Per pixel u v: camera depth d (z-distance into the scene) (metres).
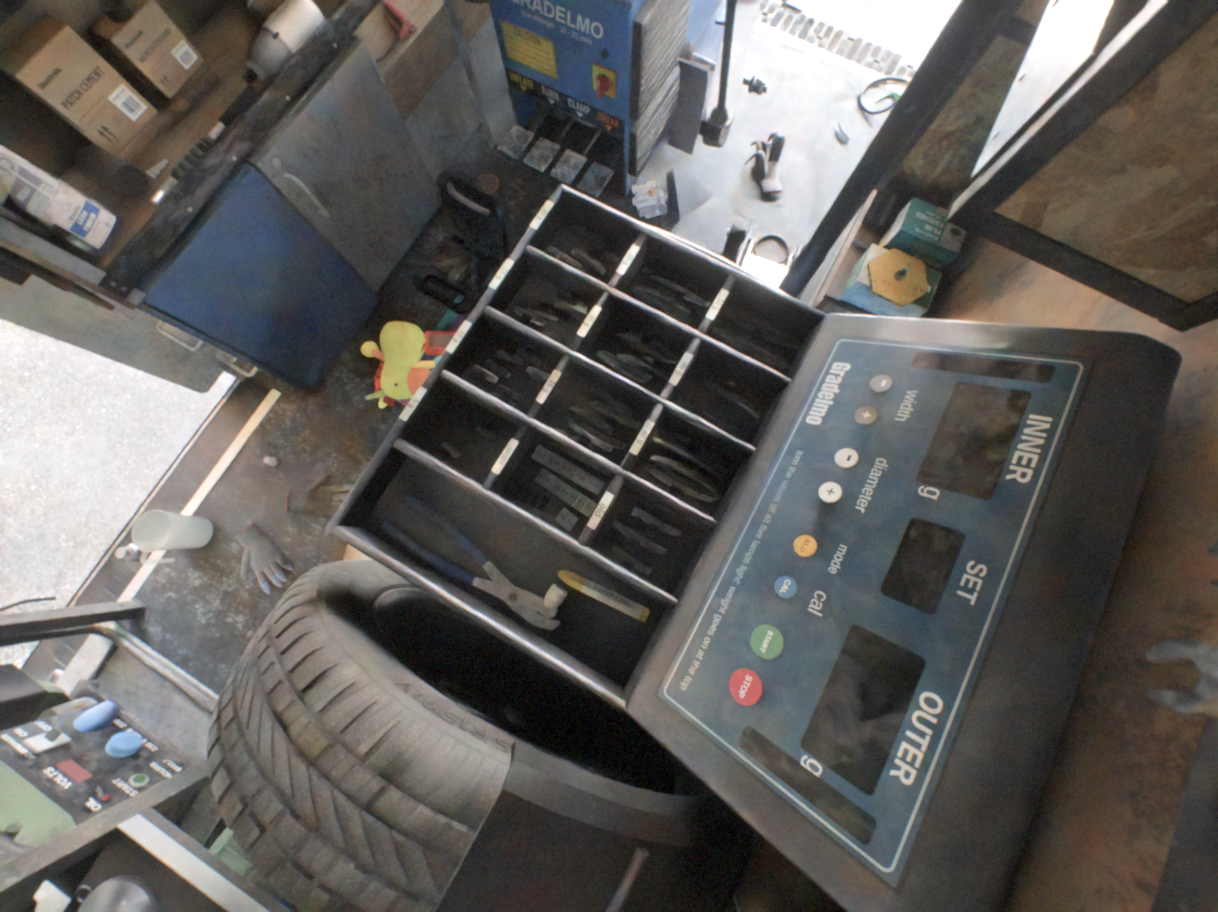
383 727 0.404
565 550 0.545
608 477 0.563
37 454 1.963
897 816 0.315
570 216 0.627
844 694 0.363
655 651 0.468
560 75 1.255
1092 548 0.332
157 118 0.895
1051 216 0.373
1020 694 0.313
